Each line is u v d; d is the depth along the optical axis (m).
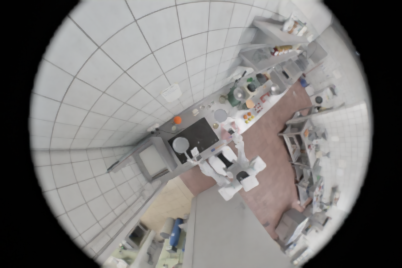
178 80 0.537
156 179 0.781
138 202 0.526
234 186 0.606
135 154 0.826
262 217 1.574
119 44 0.146
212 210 1.056
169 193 1.766
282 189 1.726
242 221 0.614
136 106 0.483
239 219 0.664
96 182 0.297
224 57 0.548
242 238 0.402
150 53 0.260
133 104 0.449
